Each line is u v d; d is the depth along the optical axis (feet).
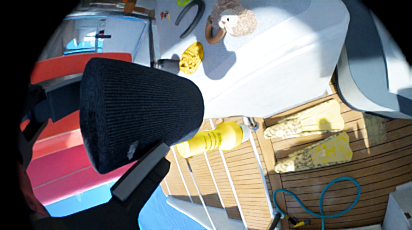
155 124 0.171
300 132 2.051
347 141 1.488
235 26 0.356
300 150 2.118
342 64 0.890
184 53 0.725
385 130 0.905
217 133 1.241
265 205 3.957
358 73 0.631
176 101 0.202
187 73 0.773
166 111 0.185
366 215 1.253
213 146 1.209
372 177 1.193
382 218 0.931
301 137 2.106
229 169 4.665
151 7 3.020
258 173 3.879
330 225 1.876
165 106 0.180
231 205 6.315
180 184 11.659
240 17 0.315
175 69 0.810
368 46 0.392
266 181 2.850
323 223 1.878
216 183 6.655
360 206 1.378
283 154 2.435
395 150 0.777
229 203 6.378
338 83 1.243
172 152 11.070
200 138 1.068
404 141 0.592
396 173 0.767
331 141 1.703
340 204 1.711
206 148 1.139
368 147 1.218
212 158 6.366
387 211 0.831
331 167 1.797
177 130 0.234
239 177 4.438
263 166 2.818
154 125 0.171
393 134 0.780
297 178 2.323
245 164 4.134
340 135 1.564
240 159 4.221
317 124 1.813
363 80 0.616
